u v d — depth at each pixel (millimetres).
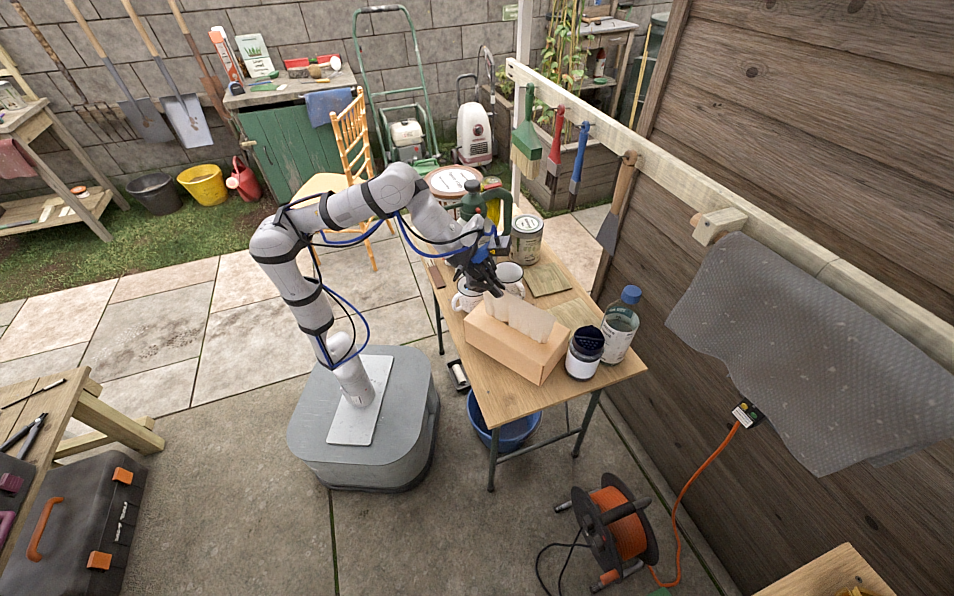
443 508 1336
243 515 1339
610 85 3243
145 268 2322
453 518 1313
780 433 517
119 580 1200
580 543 1250
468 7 2762
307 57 2634
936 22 483
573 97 875
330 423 1260
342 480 1313
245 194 2683
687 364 1093
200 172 2826
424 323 1944
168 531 1311
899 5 510
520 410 828
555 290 1073
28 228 2317
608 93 3649
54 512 1184
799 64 636
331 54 2670
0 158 2021
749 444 956
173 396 1685
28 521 1168
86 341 1928
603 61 3252
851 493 746
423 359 1430
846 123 598
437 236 733
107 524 1209
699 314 587
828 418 448
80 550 1112
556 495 1355
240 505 1362
